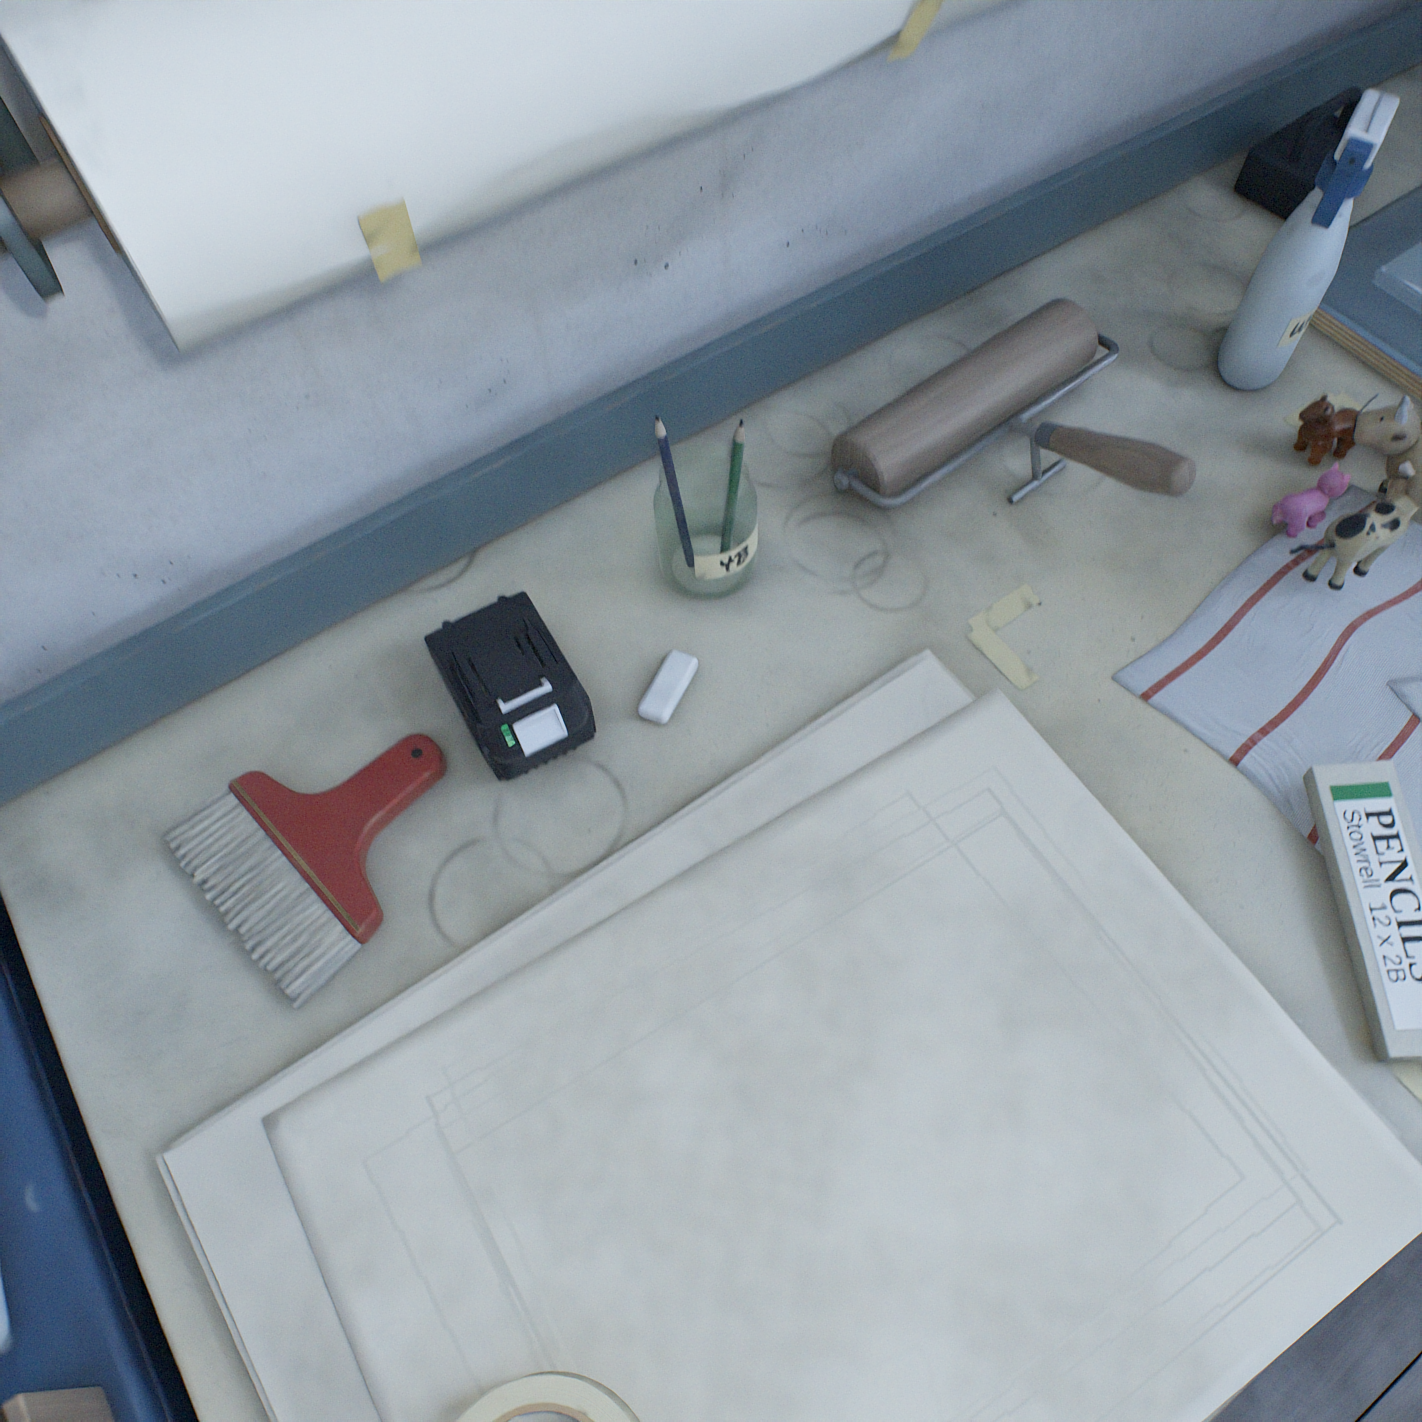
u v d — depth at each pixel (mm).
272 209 369
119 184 340
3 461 585
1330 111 918
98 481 629
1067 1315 524
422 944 651
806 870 648
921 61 767
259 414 662
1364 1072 595
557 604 777
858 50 474
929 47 762
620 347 804
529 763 686
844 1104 579
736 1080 587
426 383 722
